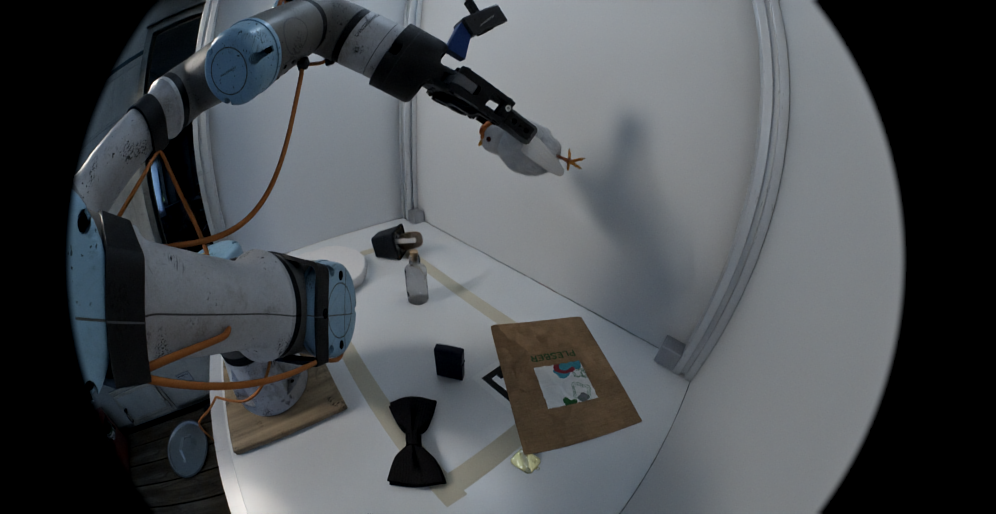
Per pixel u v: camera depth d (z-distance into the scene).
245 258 0.154
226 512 0.368
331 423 0.272
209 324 0.092
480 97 0.206
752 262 0.235
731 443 0.092
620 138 0.365
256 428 0.221
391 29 0.177
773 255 0.168
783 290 0.120
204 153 0.360
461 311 0.496
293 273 0.180
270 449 0.211
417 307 0.498
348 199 0.736
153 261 0.057
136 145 0.056
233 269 0.125
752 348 0.145
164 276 0.063
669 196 0.338
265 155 0.512
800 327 0.076
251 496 0.143
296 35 0.115
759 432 0.069
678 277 0.360
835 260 0.052
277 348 0.157
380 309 0.484
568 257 0.513
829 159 0.060
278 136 0.517
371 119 0.681
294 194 0.613
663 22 0.230
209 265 0.102
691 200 0.313
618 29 0.285
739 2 0.121
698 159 0.286
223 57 0.078
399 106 0.715
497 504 0.209
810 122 0.083
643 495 0.171
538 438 0.283
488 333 0.449
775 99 0.149
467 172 0.649
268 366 0.237
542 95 0.434
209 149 0.379
